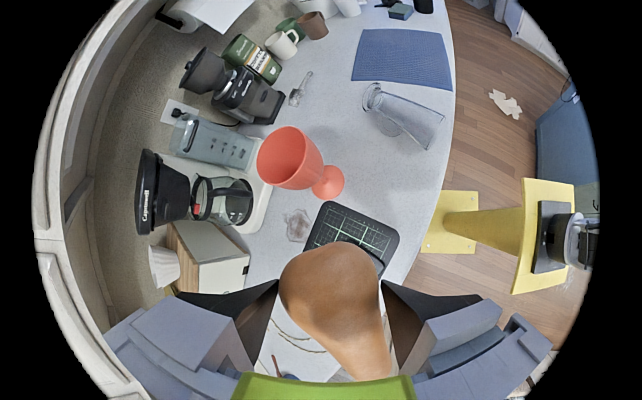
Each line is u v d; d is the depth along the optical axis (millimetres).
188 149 255
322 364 343
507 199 699
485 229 371
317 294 80
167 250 336
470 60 748
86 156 122
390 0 260
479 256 795
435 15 220
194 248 360
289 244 411
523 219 151
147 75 203
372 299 85
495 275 696
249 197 363
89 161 139
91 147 135
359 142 346
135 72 166
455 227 699
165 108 300
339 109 372
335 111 376
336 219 357
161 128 319
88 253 145
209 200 320
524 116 530
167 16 99
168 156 301
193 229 444
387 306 85
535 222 128
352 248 102
